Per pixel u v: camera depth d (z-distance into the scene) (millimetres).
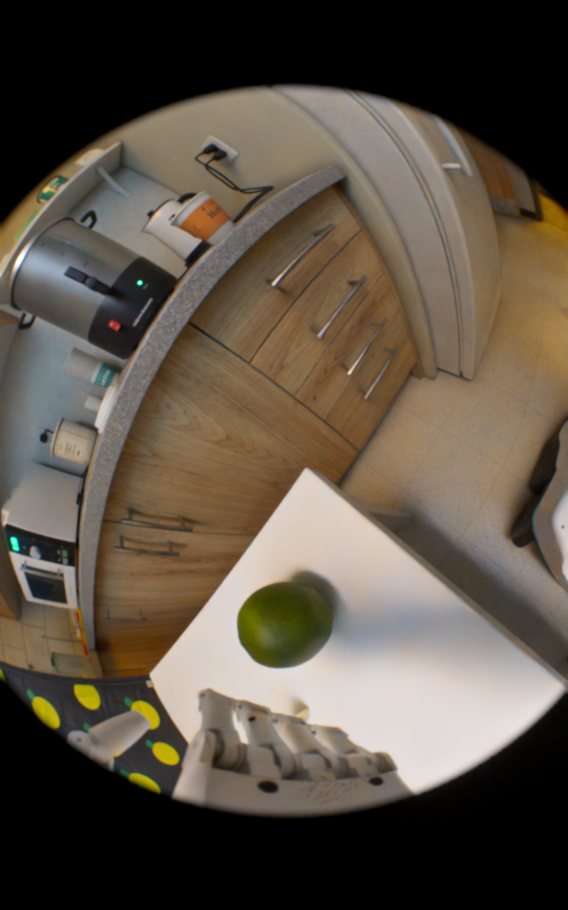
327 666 132
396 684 93
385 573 139
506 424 585
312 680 132
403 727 62
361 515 167
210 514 527
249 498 584
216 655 206
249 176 258
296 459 617
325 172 176
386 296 489
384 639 118
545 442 452
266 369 418
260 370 412
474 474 639
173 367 311
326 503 189
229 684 177
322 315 420
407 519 597
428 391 837
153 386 306
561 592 227
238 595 217
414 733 51
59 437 468
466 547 582
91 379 490
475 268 297
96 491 280
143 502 393
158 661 630
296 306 376
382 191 219
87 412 636
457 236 223
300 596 130
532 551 397
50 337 396
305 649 104
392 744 52
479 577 509
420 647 99
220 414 410
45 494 454
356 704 99
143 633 630
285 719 51
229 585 229
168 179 257
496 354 643
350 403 634
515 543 402
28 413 441
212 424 410
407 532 744
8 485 426
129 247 412
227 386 389
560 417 406
